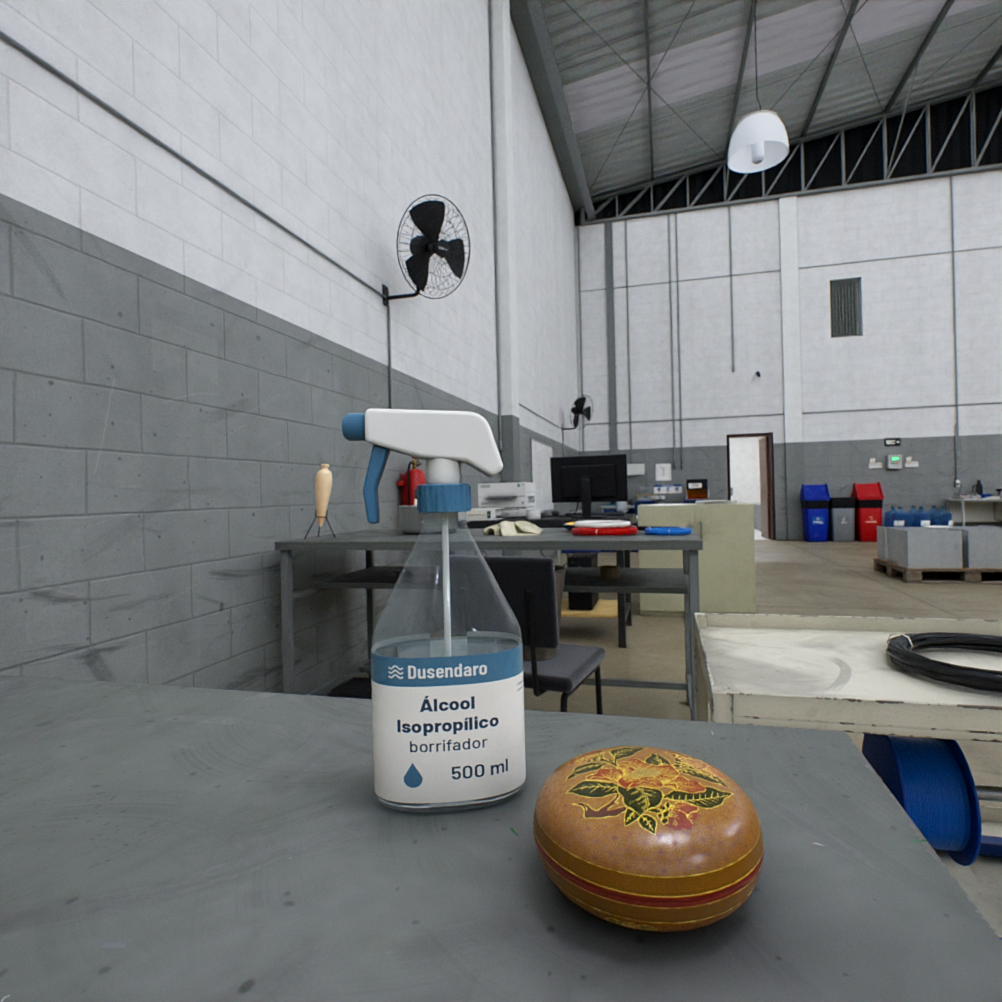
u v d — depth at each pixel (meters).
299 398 2.875
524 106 7.970
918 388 10.819
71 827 0.333
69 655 1.741
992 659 0.855
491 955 0.234
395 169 3.992
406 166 4.168
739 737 0.432
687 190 11.721
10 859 0.305
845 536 10.730
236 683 2.410
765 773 0.376
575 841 0.245
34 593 1.649
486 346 5.969
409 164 4.219
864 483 11.041
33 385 1.660
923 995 0.210
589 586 2.388
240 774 0.393
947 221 10.695
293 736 0.453
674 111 9.789
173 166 2.159
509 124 6.509
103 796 0.368
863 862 0.285
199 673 2.222
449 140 5.048
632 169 11.571
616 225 12.132
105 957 0.237
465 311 5.353
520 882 0.277
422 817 0.335
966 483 10.640
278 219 2.749
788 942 0.236
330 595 3.098
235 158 2.478
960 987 0.213
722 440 11.649
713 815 0.248
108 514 1.874
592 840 0.241
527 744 0.429
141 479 1.996
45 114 1.711
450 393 4.923
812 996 0.211
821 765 0.385
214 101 2.368
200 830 0.327
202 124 2.302
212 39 2.365
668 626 4.461
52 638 1.695
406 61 4.212
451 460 0.357
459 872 0.285
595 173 11.502
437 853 0.301
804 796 0.347
